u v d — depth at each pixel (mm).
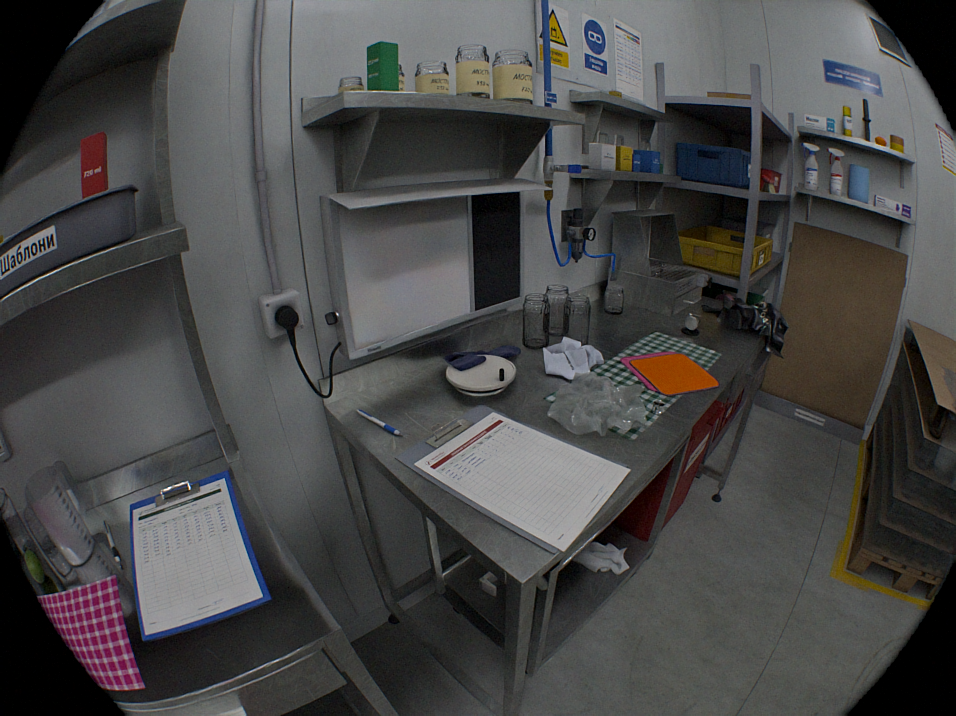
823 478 1677
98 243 340
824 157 1688
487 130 964
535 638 838
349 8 627
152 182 516
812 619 991
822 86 1504
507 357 1062
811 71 1512
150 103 457
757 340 1135
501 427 790
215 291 659
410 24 727
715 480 1812
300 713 701
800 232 1954
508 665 616
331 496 966
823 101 1545
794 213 1959
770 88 1769
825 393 2017
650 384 913
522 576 487
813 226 1880
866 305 1721
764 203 2087
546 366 988
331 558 1016
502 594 1155
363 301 829
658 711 857
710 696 857
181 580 439
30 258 263
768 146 1936
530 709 930
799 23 1396
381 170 816
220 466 696
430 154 882
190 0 408
